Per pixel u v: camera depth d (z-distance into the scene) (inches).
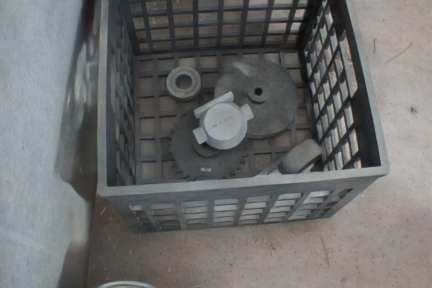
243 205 25.70
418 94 35.19
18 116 18.04
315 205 28.34
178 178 32.50
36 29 19.06
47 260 22.31
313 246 31.42
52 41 21.26
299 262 31.07
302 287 30.53
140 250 31.13
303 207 28.29
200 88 34.47
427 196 32.61
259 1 37.46
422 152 33.68
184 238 31.46
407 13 37.63
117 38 27.14
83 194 28.92
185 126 33.39
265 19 32.17
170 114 33.95
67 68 24.00
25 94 18.60
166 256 31.05
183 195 22.57
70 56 24.32
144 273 30.65
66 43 23.41
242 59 34.44
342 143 27.64
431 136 34.10
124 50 31.16
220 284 30.54
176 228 30.83
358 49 23.63
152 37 33.60
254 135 33.05
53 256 23.26
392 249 31.37
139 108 34.22
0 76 16.01
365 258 31.17
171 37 33.45
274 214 29.77
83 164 28.59
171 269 30.78
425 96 35.16
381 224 31.93
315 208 28.37
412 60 36.15
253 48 35.77
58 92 22.89
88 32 27.33
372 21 37.20
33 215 20.29
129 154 30.83
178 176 32.78
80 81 26.66
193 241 31.40
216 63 35.56
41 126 20.82
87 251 30.36
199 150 32.32
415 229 31.83
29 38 18.40
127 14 30.28
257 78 33.98
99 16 29.49
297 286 30.55
